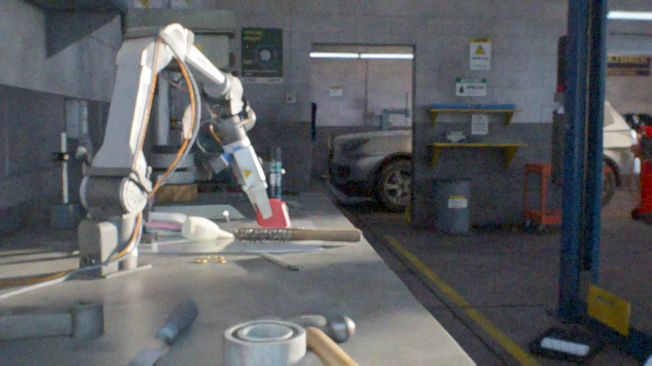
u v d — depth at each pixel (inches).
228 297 33.99
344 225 59.86
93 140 82.37
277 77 286.11
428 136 294.72
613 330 132.15
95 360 24.55
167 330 26.10
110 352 25.46
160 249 47.14
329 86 578.58
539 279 193.05
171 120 126.58
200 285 36.58
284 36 284.96
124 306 32.13
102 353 25.33
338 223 61.13
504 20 293.44
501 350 130.50
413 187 298.18
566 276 151.64
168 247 47.95
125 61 41.52
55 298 33.55
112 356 25.01
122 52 41.84
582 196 150.43
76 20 64.31
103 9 63.02
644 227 297.48
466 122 295.83
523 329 144.34
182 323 27.38
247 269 40.85
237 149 54.83
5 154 54.50
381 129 568.24
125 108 40.64
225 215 41.63
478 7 291.84
